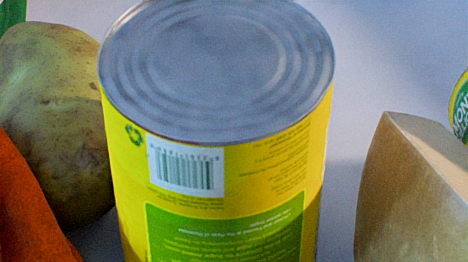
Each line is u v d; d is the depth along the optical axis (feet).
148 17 1.098
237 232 1.075
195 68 1.040
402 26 1.593
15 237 1.176
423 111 1.463
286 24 1.089
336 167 1.388
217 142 0.966
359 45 1.562
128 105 1.003
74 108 1.240
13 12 1.615
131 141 1.016
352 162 1.395
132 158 1.036
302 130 1.006
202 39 1.071
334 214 1.331
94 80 1.282
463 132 1.254
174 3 1.115
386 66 1.529
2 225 1.190
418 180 1.124
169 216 1.069
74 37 1.345
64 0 1.640
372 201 1.210
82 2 1.637
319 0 1.638
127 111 1.000
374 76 1.514
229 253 1.100
